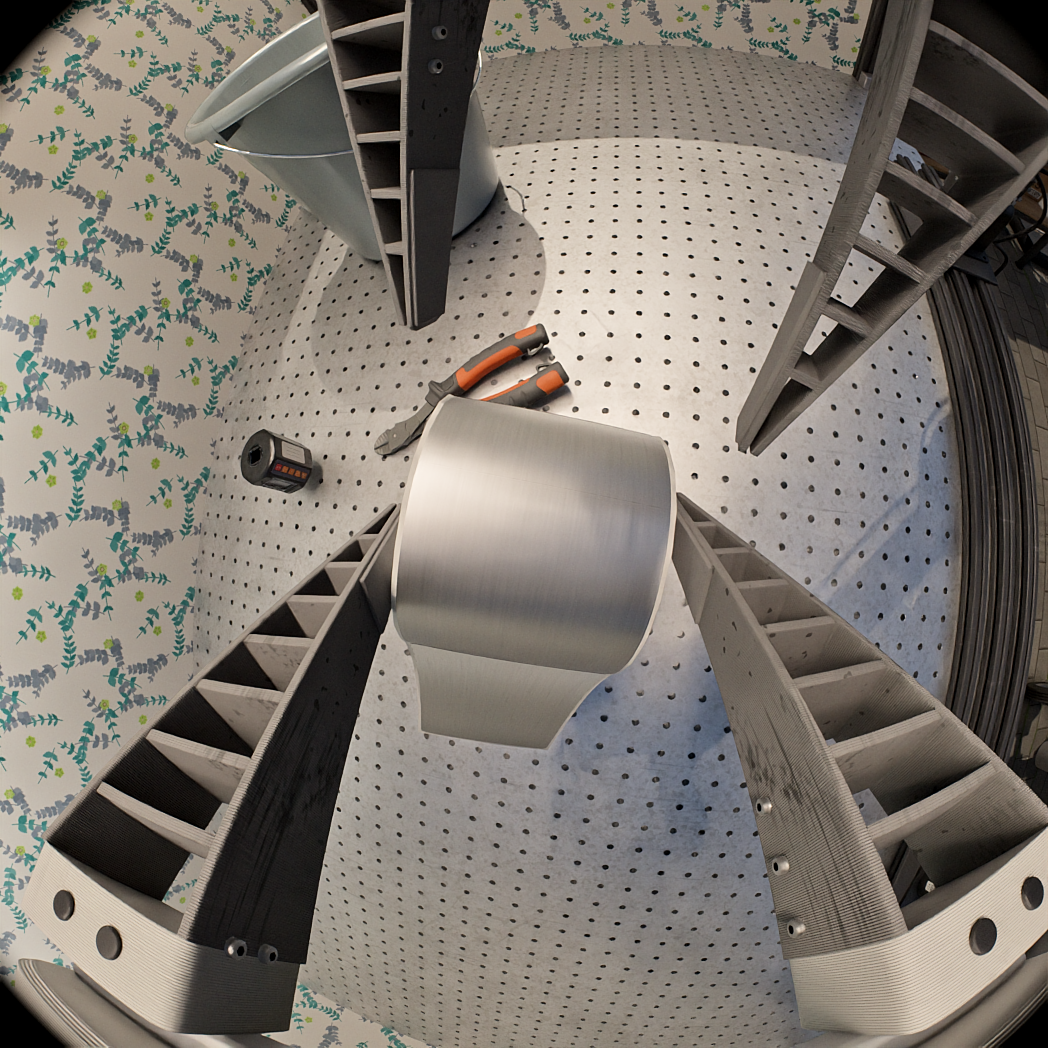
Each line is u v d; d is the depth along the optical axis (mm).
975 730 215
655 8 309
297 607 73
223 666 57
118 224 225
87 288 221
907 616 259
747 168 330
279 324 445
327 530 385
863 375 287
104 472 294
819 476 291
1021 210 535
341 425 396
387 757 346
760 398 62
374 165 60
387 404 385
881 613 267
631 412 332
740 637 65
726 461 310
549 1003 273
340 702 66
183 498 406
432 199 65
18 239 121
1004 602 215
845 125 303
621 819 295
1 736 146
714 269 328
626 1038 244
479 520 88
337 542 381
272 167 233
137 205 237
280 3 222
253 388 440
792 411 60
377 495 376
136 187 224
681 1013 239
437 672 132
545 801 310
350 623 73
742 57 349
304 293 441
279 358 435
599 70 397
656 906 274
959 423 252
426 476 88
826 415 294
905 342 278
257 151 208
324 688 61
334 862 347
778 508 297
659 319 335
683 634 309
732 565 82
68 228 170
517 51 435
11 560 188
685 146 350
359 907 335
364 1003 316
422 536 88
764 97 334
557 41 408
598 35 386
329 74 157
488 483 89
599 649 96
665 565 90
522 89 420
